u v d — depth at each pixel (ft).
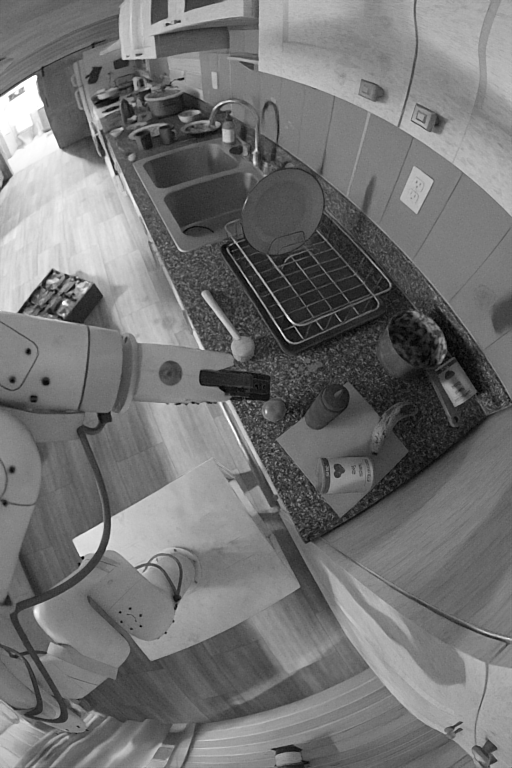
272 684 3.388
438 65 0.344
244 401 2.207
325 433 2.101
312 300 2.524
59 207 7.819
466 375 2.031
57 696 0.240
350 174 2.421
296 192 2.193
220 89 3.346
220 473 2.337
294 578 2.025
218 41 2.113
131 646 3.635
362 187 2.389
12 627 2.481
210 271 2.669
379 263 2.716
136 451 4.980
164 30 1.240
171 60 3.880
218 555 2.095
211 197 3.531
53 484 4.708
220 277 2.640
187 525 2.180
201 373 0.851
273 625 3.887
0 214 8.223
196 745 1.882
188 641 1.804
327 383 2.258
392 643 0.936
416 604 0.620
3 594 0.343
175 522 2.187
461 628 0.394
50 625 0.812
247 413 2.174
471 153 0.586
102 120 4.772
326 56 0.727
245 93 2.932
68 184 8.420
